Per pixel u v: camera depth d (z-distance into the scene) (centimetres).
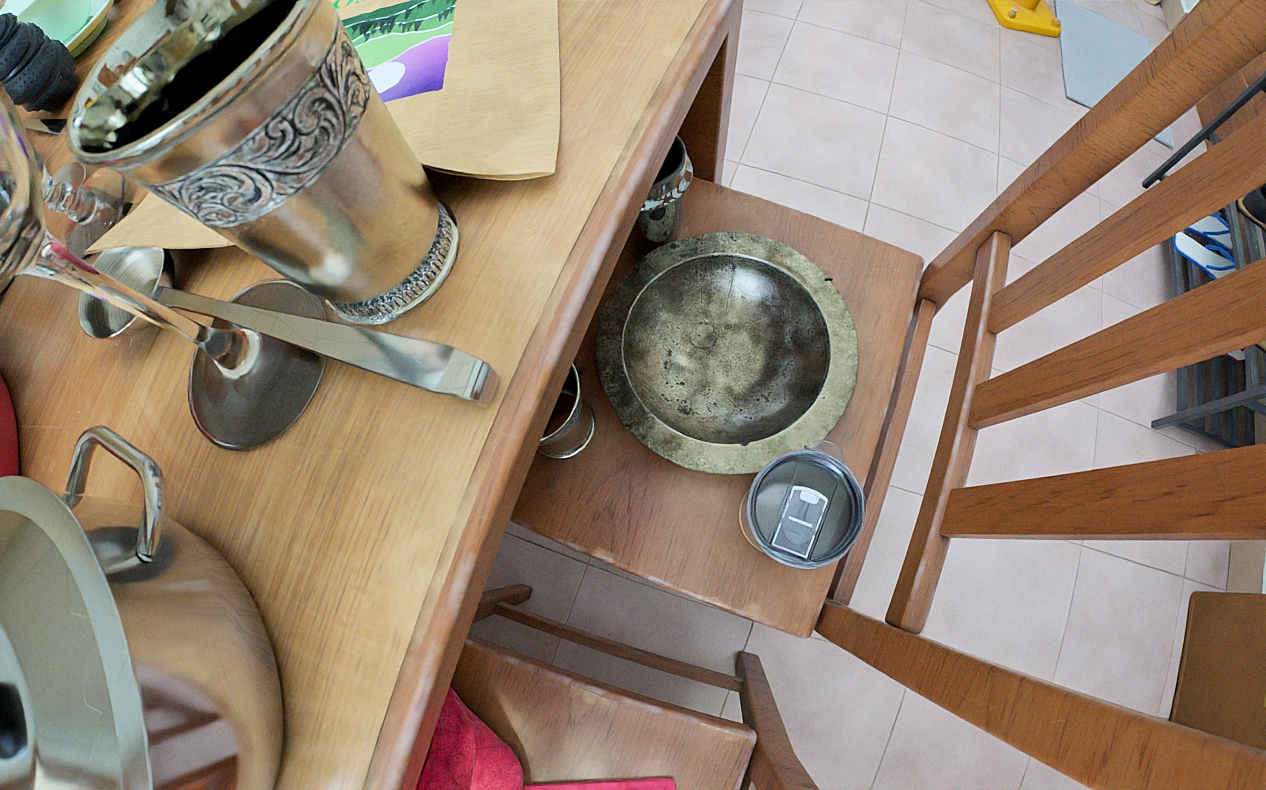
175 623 11.2
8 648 8.0
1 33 18.6
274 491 17.1
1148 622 81.4
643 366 47.4
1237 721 60.5
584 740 40.8
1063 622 82.6
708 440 43.9
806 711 80.5
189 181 9.2
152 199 20.1
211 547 15.8
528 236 19.7
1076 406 93.9
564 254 19.4
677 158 42.8
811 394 45.2
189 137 8.1
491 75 22.2
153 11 9.3
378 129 13.0
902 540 88.0
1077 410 93.6
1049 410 93.8
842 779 76.9
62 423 18.0
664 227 45.8
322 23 9.4
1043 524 23.4
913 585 32.5
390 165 14.0
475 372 16.0
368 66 22.9
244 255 20.0
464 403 17.9
